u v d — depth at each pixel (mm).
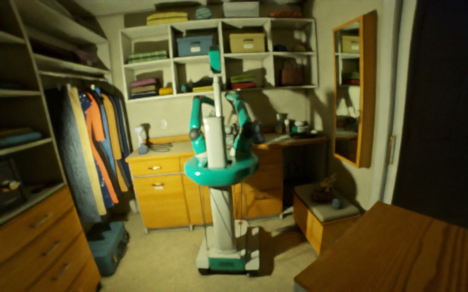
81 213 1484
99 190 1569
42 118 1137
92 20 2060
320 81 2172
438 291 573
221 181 1334
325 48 1966
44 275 984
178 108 2416
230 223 1503
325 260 737
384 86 1288
